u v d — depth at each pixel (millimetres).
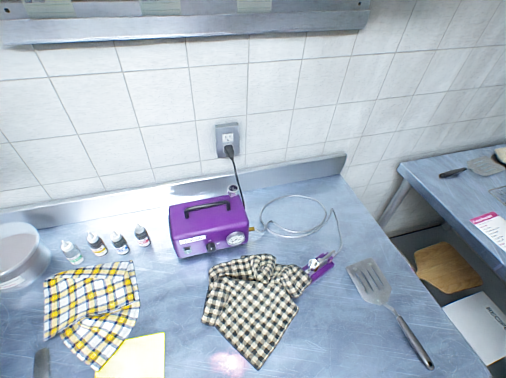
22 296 718
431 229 1788
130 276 768
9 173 725
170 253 826
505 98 1112
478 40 862
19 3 490
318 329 694
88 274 748
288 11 630
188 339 665
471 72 953
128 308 705
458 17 783
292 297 729
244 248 850
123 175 836
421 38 797
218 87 723
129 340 655
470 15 789
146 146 787
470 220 971
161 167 856
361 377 626
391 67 839
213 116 781
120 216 914
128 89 661
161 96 696
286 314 708
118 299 713
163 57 633
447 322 721
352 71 808
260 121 841
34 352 631
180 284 760
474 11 784
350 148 1054
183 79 682
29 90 601
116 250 792
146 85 666
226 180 950
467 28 818
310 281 734
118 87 651
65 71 596
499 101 1115
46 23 512
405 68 857
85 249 822
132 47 600
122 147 767
